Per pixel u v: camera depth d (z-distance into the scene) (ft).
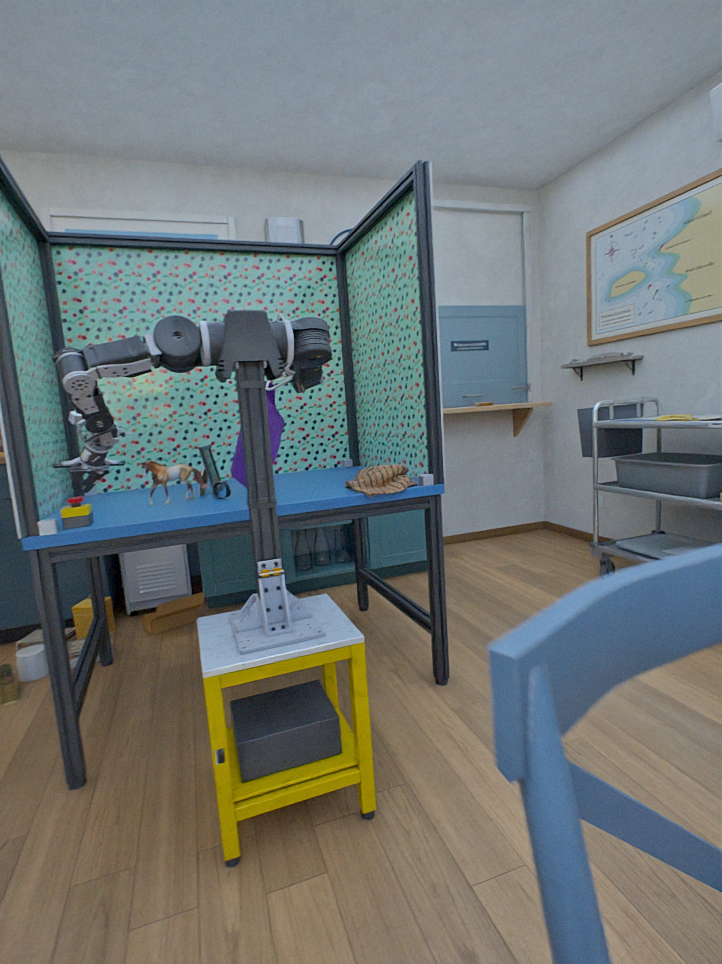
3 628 7.890
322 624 4.198
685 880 3.430
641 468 8.012
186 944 3.238
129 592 8.770
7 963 3.198
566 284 11.354
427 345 5.470
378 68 7.237
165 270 7.030
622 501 10.518
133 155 9.099
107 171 9.131
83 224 9.063
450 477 11.961
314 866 3.732
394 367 6.592
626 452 8.974
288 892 3.543
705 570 1.221
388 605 8.596
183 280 7.122
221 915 3.412
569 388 11.612
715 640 1.256
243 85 7.401
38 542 4.373
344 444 8.193
